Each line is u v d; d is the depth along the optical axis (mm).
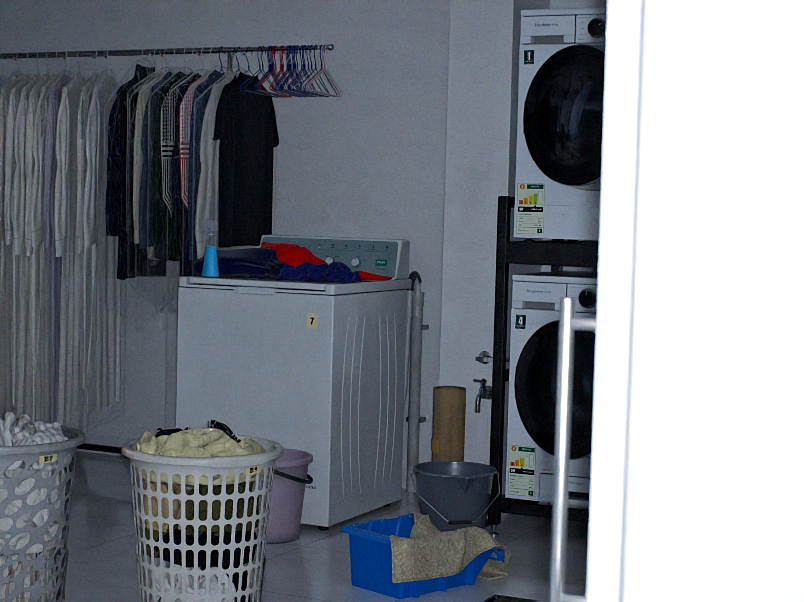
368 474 5893
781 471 1067
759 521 1076
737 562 1084
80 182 6409
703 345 1088
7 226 6549
